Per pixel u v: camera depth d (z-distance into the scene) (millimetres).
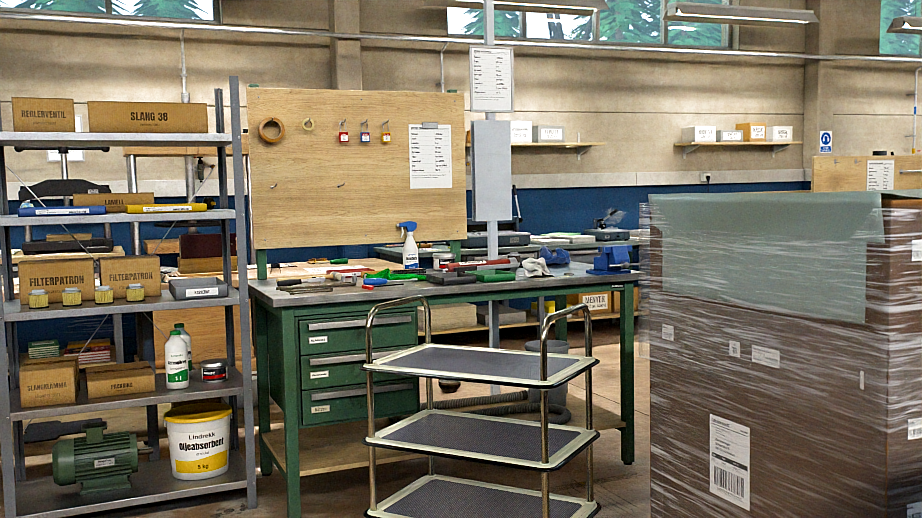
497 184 4287
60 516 3185
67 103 3171
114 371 3427
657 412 2456
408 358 3052
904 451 1764
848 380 1816
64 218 3115
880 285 1737
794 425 1981
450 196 4093
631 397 3856
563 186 7495
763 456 2080
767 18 7512
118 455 3387
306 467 3332
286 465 3286
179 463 3458
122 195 3473
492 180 4274
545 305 6843
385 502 3065
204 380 3499
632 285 3815
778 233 1987
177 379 3384
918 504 1795
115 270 3398
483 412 3959
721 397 2208
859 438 1814
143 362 3601
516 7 6840
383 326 3372
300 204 3815
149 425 3809
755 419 2098
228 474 3517
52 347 5430
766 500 2080
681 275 2322
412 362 2982
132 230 5950
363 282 3500
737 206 2091
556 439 2920
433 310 6389
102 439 3386
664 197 2351
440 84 6967
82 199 3418
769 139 8186
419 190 4030
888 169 5265
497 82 4245
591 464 3009
